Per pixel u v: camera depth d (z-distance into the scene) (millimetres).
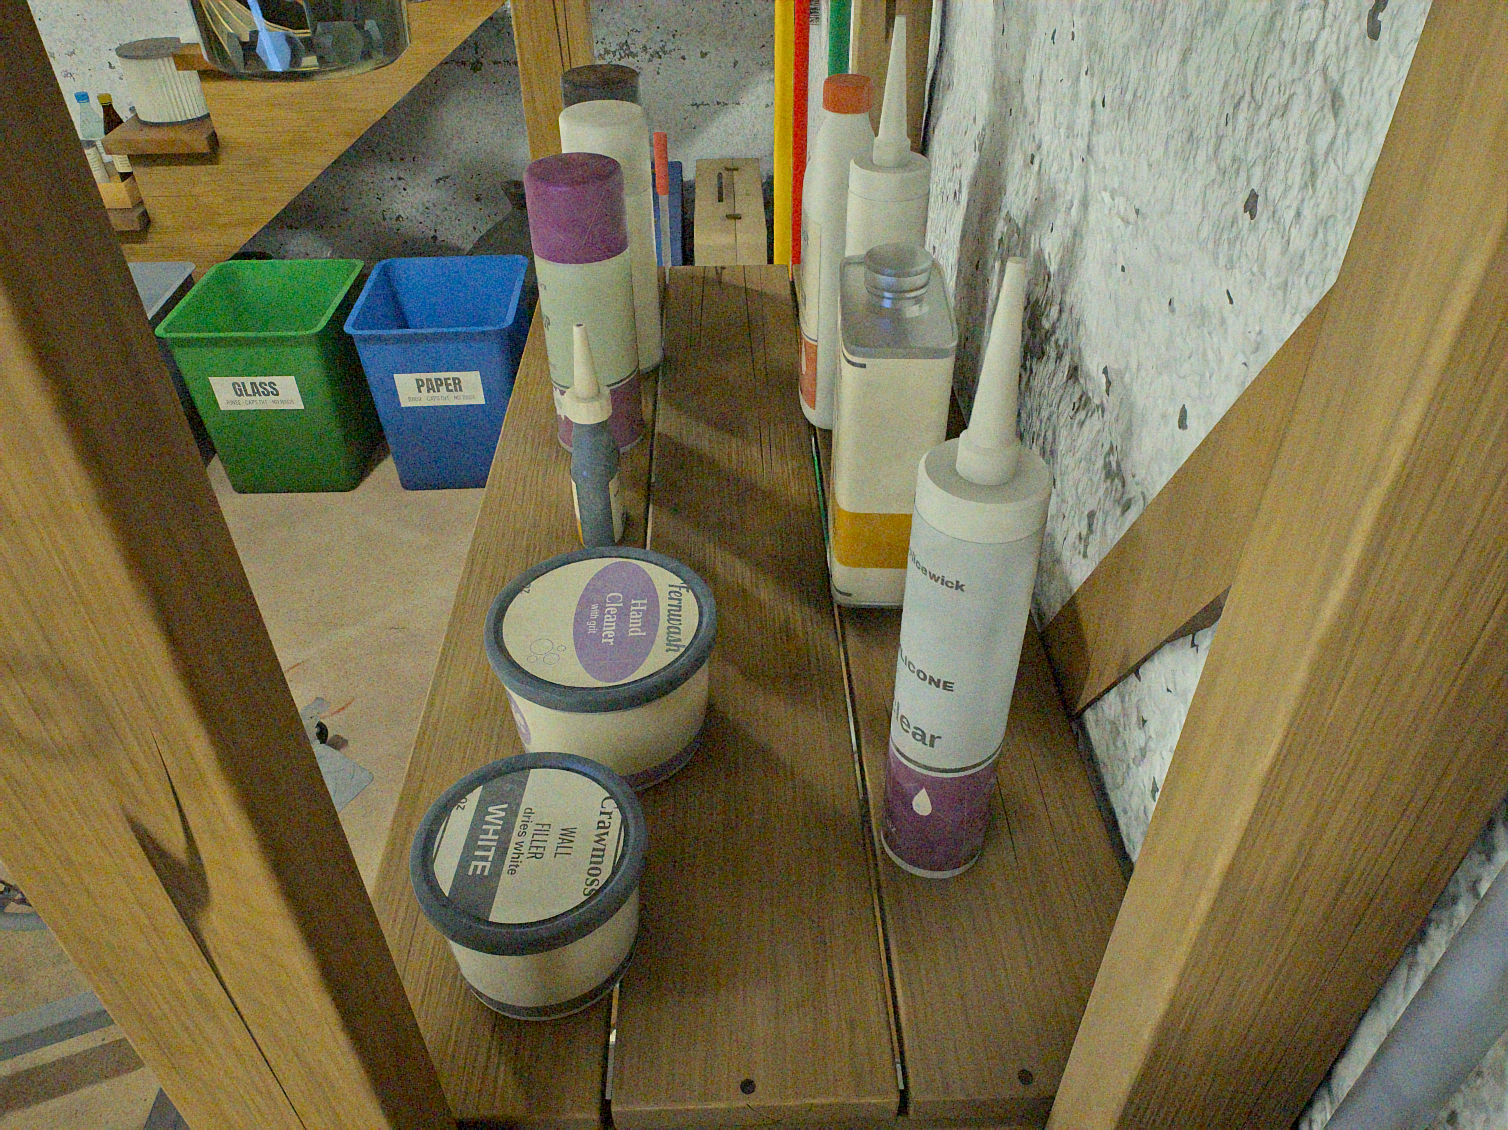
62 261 186
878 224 663
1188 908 294
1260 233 394
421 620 2420
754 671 628
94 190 196
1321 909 288
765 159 3642
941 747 461
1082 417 603
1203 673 281
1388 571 216
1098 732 570
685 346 939
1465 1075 266
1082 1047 389
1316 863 275
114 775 241
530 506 756
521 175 3648
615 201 702
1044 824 541
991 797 501
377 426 2980
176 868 262
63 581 207
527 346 941
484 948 416
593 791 470
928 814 490
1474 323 182
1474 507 206
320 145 2731
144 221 2816
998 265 768
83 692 225
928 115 1009
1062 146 625
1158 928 316
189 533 227
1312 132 357
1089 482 583
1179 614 455
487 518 746
